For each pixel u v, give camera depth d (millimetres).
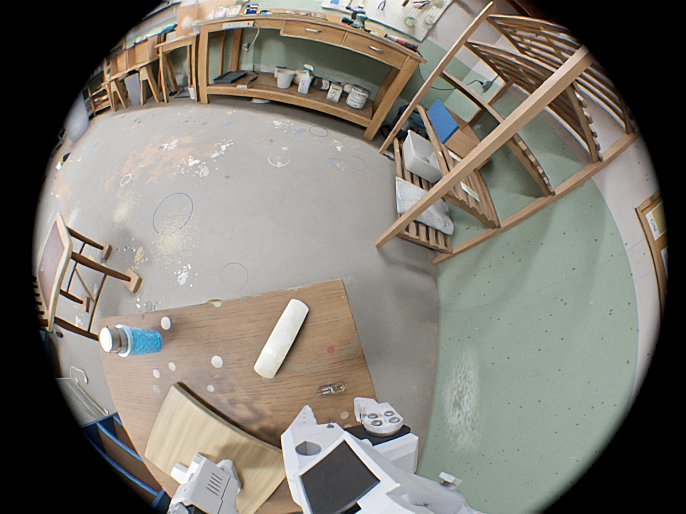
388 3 498
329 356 219
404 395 844
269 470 119
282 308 220
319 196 1090
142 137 703
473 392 662
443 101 1391
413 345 971
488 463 346
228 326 188
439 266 1211
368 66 1193
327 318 236
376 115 1267
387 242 1150
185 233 728
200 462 72
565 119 285
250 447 127
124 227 554
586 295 302
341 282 261
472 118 976
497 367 605
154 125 774
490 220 723
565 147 370
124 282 474
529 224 619
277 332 189
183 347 154
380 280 1039
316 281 909
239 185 926
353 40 686
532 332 505
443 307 1078
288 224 957
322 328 229
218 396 150
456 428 632
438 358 977
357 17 535
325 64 1194
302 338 216
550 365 367
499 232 782
